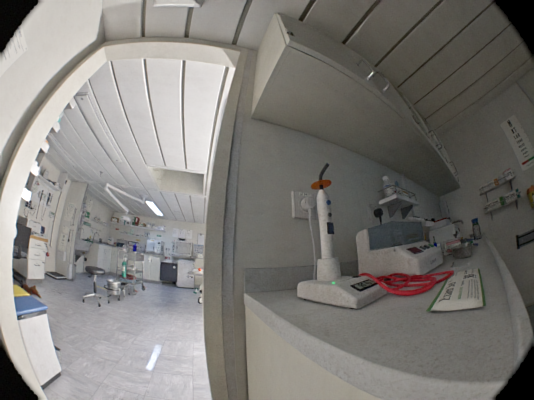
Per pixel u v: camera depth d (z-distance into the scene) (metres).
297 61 0.351
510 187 0.416
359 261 0.427
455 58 0.403
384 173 0.798
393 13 0.373
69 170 1.743
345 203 0.589
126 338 0.894
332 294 0.214
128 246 4.307
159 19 0.464
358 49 0.701
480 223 0.764
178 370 0.721
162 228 4.800
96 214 3.326
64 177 1.748
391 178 0.819
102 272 1.546
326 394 0.079
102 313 1.140
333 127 0.593
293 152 0.575
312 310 0.207
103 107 0.945
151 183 2.533
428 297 0.135
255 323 0.274
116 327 1.002
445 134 1.175
